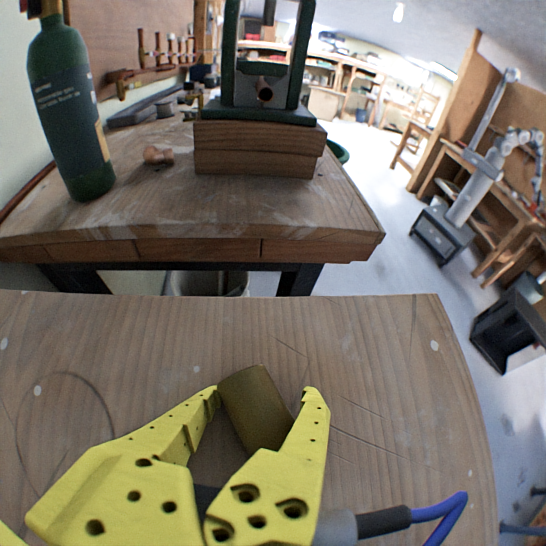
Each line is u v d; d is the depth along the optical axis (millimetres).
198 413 81
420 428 102
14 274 249
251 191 266
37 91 102
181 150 335
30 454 60
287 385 117
